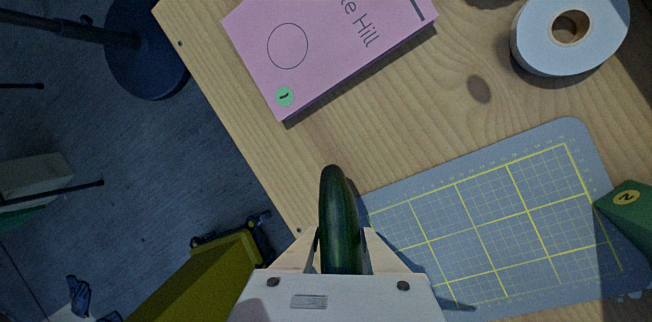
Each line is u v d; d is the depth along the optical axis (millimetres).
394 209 312
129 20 1190
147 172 1395
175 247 1425
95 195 1530
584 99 249
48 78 1484
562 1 227
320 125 323
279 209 357
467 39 267
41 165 1441
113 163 1451
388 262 190
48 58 1459
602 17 222
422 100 288
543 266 279
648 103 237
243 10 305
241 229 1179
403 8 260
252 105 344
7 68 1562
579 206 261
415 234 310
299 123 330
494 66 265
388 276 150
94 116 1435
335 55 285
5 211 1378
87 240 1611
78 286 1671
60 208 1632
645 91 237
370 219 322
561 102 254
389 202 312
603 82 244
